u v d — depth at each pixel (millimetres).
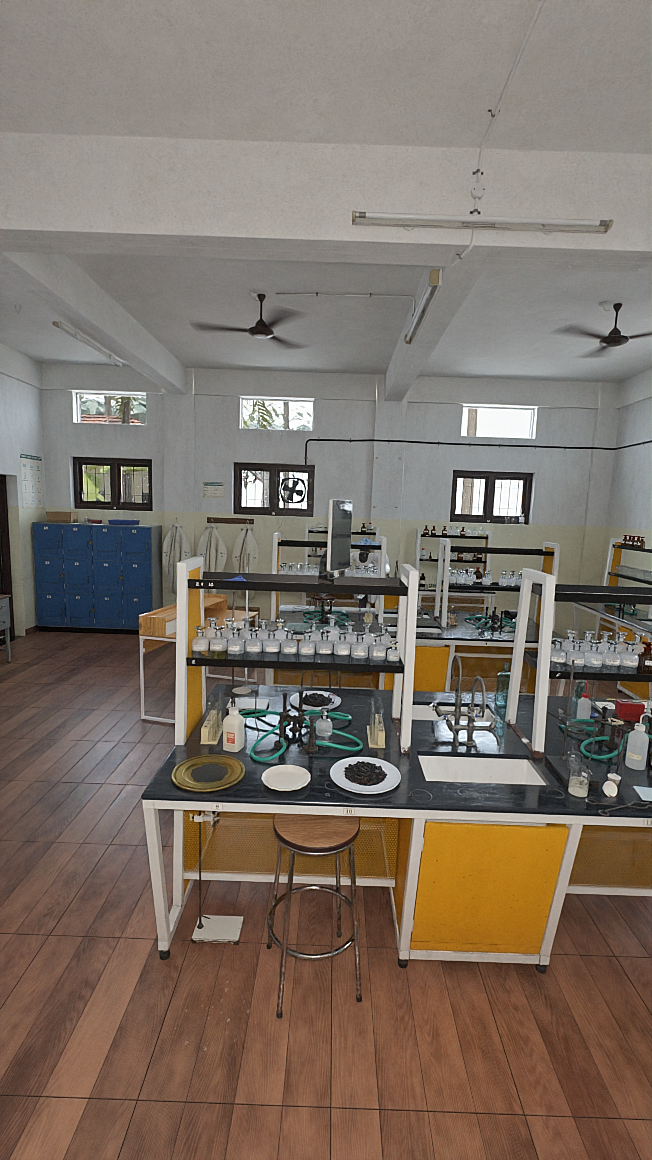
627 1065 1762
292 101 2317
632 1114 1618
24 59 2144
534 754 2219
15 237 2729
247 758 2122
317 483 7240
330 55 2074
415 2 1845
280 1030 1838
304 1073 1702
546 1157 1502
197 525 7339
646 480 6344
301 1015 1895
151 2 1880
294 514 7405
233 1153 1485
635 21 1887
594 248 2639
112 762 3670
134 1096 1619
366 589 2183
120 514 7324
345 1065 1730
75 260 3941
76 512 7193
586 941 2270
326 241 2657
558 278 3954
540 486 7223
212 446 7177
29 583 6977
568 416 7082
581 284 4043
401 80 2182
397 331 5257
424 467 7197
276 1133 1536
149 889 2483
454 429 7119
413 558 7384
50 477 7255
